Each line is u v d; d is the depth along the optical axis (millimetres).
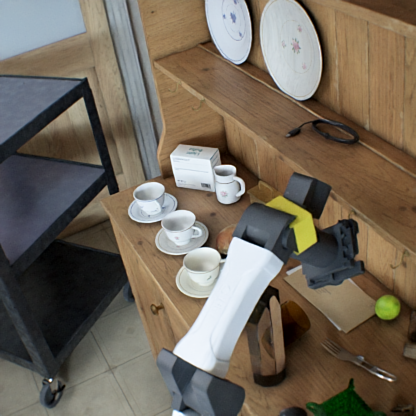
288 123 1228
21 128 1862
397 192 988
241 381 1181
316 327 1264
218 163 1718
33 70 2622
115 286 2482
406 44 959
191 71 1516
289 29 1261
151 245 1576
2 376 2415
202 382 751
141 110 3010
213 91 1402
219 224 1603
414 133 1034
